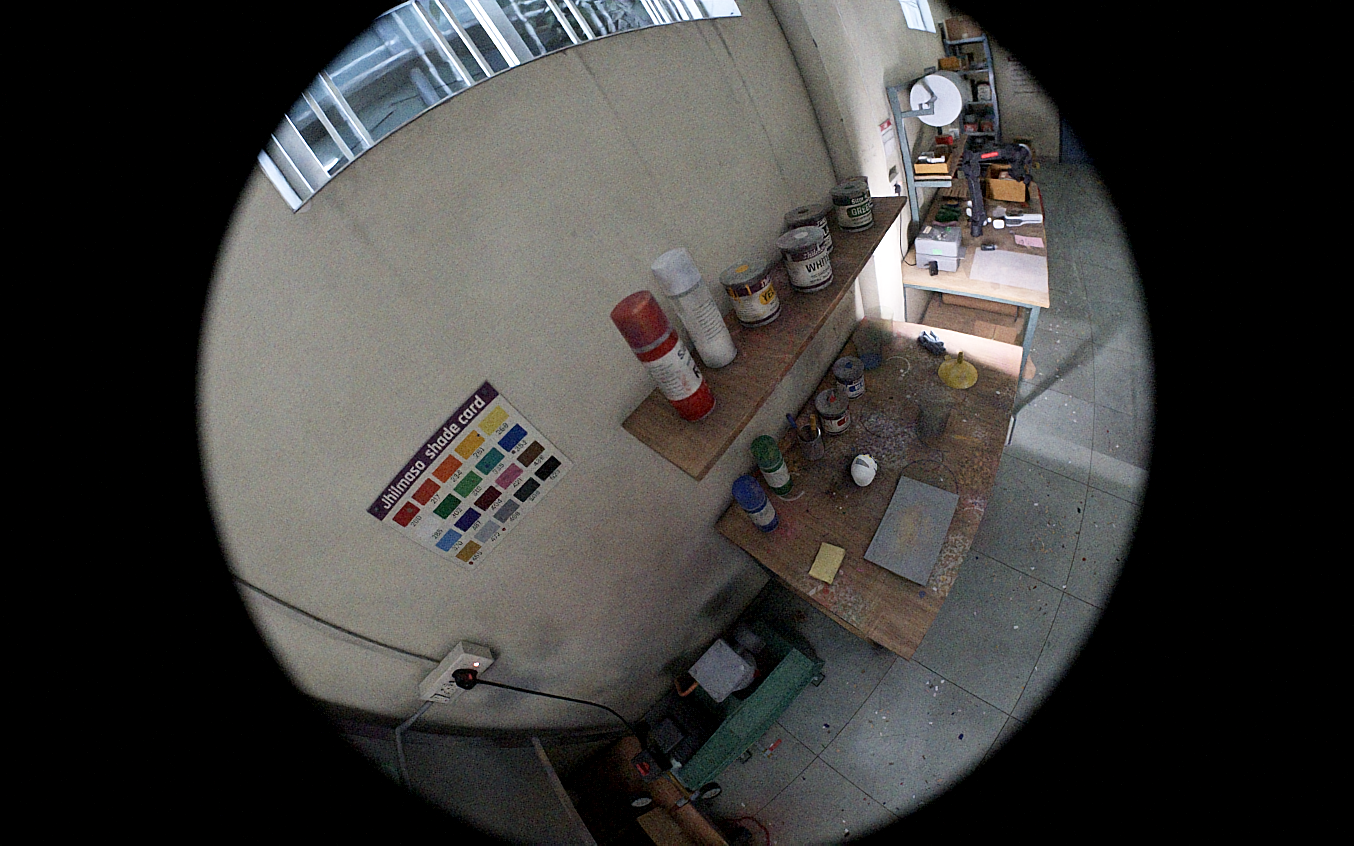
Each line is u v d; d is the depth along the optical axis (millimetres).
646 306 398
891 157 1111
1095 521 744
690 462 477
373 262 312
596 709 896
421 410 405
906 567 581
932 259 1193
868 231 681
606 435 624
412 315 366
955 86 849
